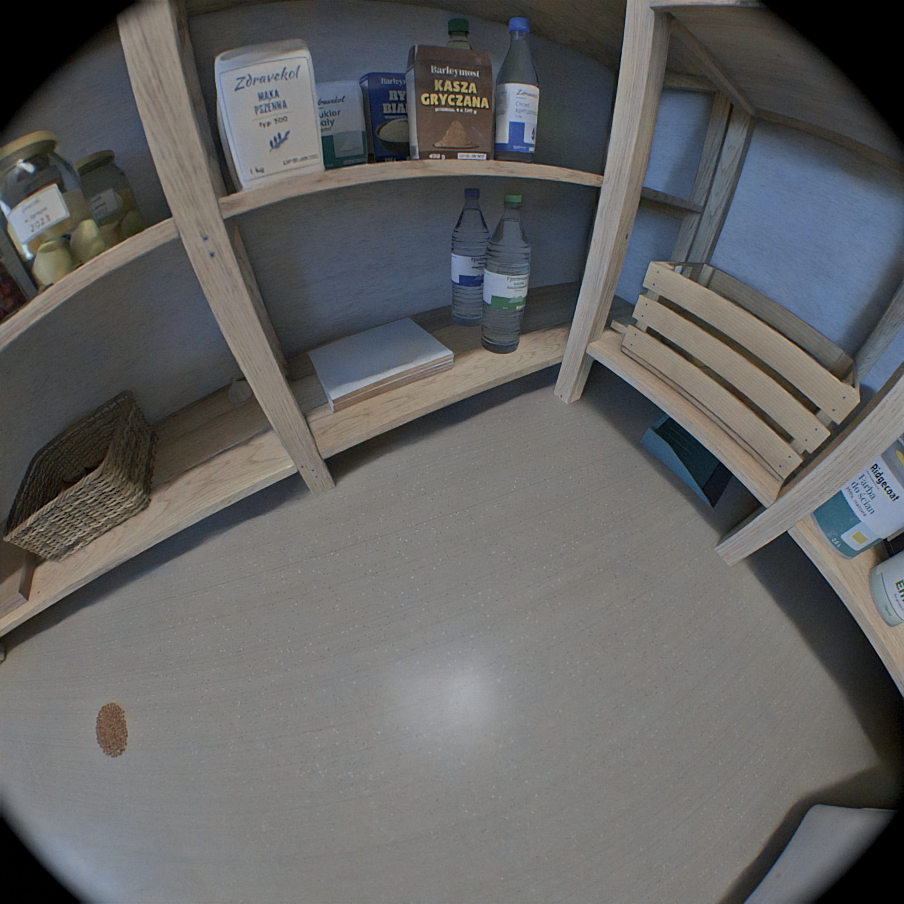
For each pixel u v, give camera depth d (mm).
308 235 501
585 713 331
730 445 396
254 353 316
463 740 320
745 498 521
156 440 504
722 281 458
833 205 240
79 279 145
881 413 157
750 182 371
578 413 672
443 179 536
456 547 488
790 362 269
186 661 357
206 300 474
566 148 569
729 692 311
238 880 167
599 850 211
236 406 565
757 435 355
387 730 328
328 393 517
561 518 515
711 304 340
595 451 604
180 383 549
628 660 368
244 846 204
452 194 573
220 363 581
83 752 215
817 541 282
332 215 495
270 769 281
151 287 388
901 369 128
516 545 488
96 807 165
